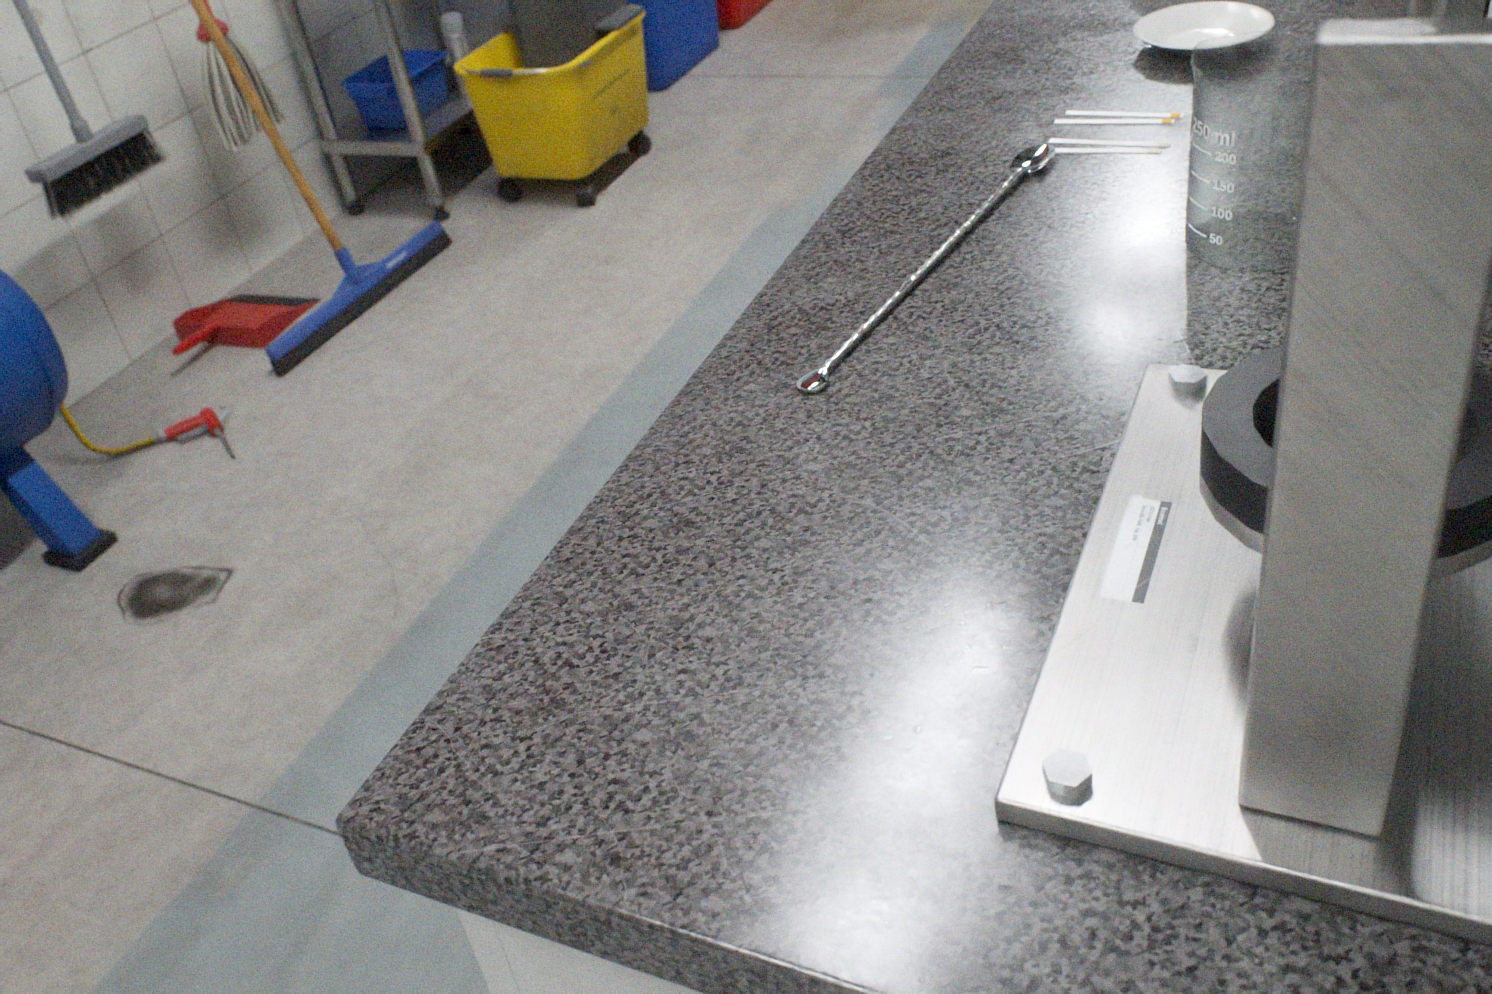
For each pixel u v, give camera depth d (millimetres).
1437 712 408
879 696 465
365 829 455
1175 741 415
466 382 2577
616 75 3160
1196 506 505
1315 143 276
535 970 479
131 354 2884
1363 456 311
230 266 3104
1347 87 267
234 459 2481
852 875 406
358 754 1791
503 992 507
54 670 2048
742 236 2910
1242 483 413
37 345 2165
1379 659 341
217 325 2857
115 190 2795
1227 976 360
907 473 569
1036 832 408
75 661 2058
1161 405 562
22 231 2615
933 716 454
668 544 556
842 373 643
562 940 435
